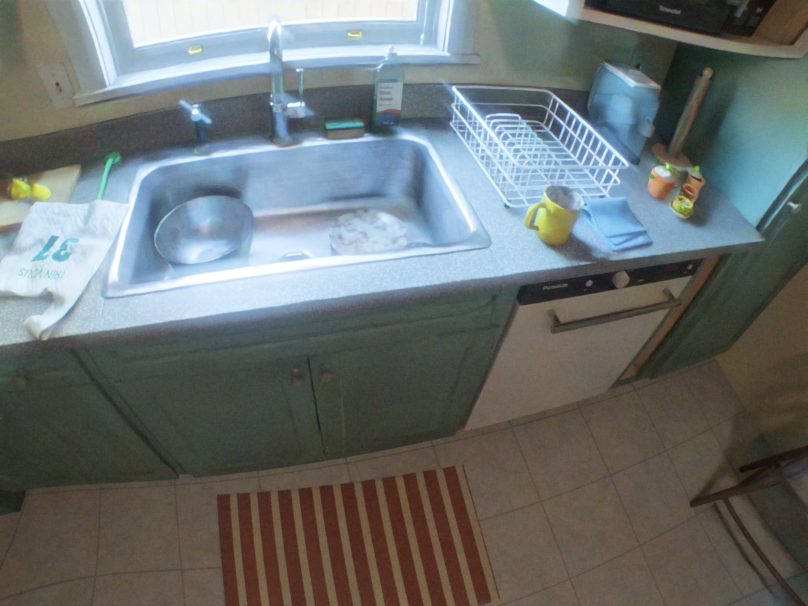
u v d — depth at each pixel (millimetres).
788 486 996
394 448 1520
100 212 828
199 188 1062
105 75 867
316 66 1014
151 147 1046
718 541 1277
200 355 834
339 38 1059
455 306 917
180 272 930
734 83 1010
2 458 952
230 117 1060
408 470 1469
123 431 974
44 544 1117
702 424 1620
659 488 1432
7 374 721
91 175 958
